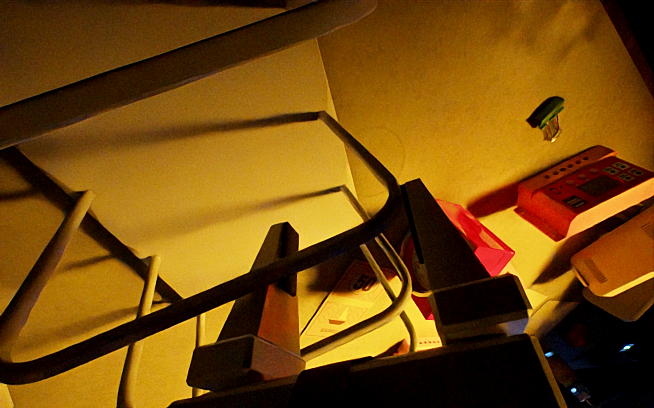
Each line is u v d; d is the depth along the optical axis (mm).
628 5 541
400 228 313
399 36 197
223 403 67
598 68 272
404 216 304
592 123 315
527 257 450
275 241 115
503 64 236
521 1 211
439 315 68
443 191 301
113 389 314
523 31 225
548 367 52
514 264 450
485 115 261
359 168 250
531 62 244
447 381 55
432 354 58
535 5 216
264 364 85
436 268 81
